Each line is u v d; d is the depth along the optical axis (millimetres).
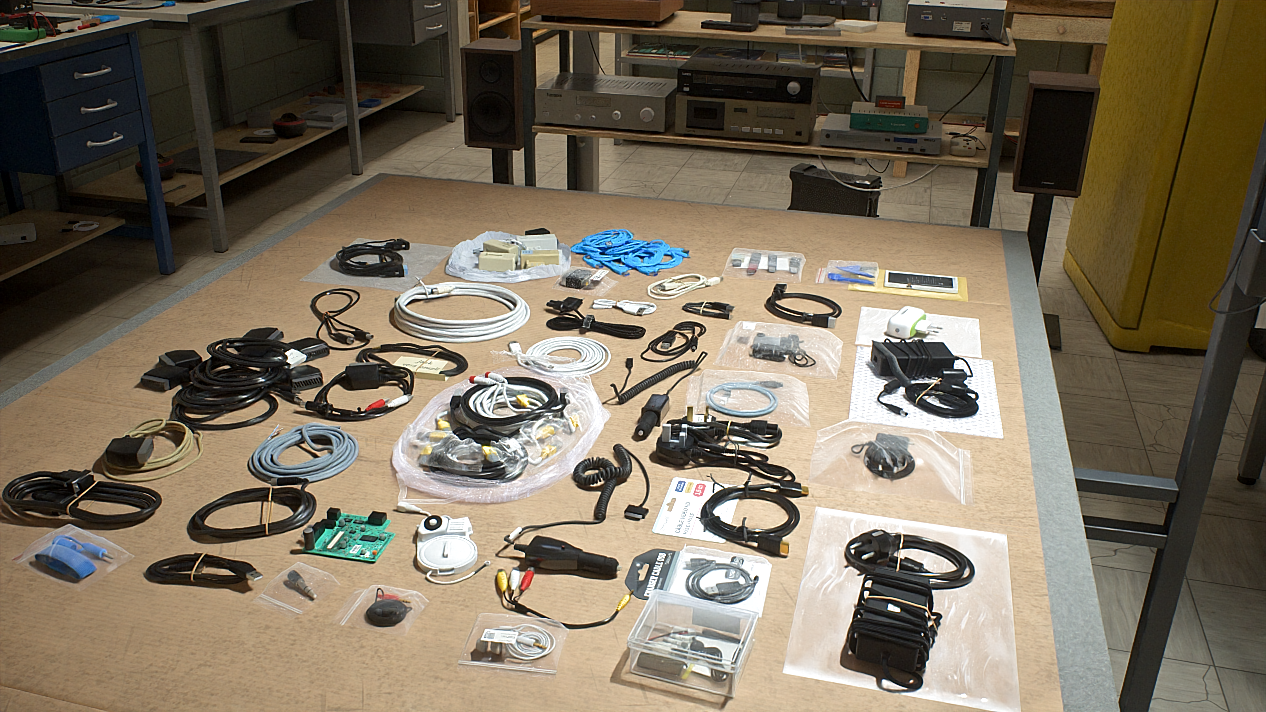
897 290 2028
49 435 1505
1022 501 1393
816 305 1966
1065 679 1108
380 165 5480
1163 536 1552
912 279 2055
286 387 1622
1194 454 1492
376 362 1727
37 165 3520
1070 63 5563
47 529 1304
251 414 1568
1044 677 1101
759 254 2164
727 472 1446
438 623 1161
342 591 1207
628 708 1053
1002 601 1210
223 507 1353
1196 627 2350
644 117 3546
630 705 1056
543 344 1781
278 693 1063
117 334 1822
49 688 1065
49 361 3423
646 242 2171
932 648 1137
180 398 1608
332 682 1078
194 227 4589
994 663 1118
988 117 3661
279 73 5843
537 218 2385
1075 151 3394
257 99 5677
